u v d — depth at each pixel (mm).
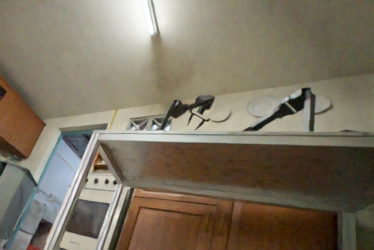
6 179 2123
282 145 683
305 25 1529
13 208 2194
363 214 924
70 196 911
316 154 717
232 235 1106
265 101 1957
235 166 907
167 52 2004
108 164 1179
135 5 1747
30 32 2266
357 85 1669
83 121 3135
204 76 2100
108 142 982
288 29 1579
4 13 2167
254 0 1496
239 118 2011
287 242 986
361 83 1662
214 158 903
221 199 1135
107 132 980
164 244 1242
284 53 1721
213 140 772
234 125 2004
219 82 2107
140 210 1418
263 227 1055
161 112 2502
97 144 1005
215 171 985
